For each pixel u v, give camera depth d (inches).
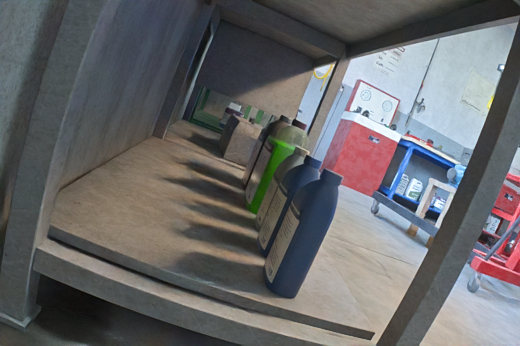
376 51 48.98
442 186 106.69
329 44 60.73
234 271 25.03
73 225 21.10
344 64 61.48
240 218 37.27
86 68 17.14
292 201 25.91
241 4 57.73
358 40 55.68
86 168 33.89
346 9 44.31
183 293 21.07
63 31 15.87
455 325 49.93
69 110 17.07
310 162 28.61
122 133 43.98
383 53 185.46
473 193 20.41
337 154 174.45
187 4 50.44
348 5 42.60
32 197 17.43
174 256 23.42
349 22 48.93
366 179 175.49
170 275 21.36
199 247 26.45
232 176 55.56
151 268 21.14
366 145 171.83
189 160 53.87
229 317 20.62
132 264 20.96
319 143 186.66
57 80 16.36
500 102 20.29
